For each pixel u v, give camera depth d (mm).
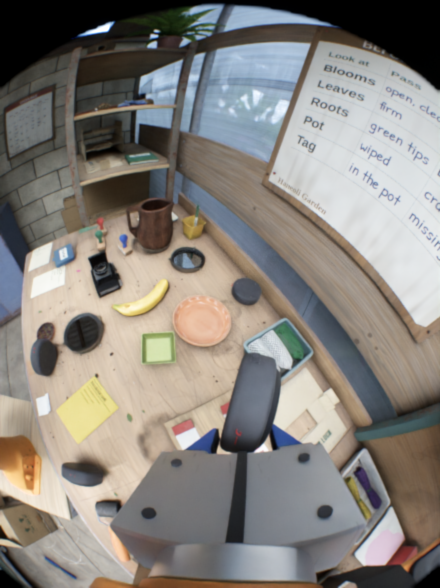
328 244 433
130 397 439
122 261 639
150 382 467
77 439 354
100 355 471
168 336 526
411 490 268
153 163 731
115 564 544
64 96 370
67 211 1016
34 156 662
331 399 511
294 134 318
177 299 600
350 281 423
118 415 411
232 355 543
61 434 348
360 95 120
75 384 419
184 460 95
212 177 669
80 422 376
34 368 345
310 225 451
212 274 676
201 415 440
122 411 418
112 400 423
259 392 138
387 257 306
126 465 357
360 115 163
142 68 341
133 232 616
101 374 449
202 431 422
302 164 359
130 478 343
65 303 519
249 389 139
